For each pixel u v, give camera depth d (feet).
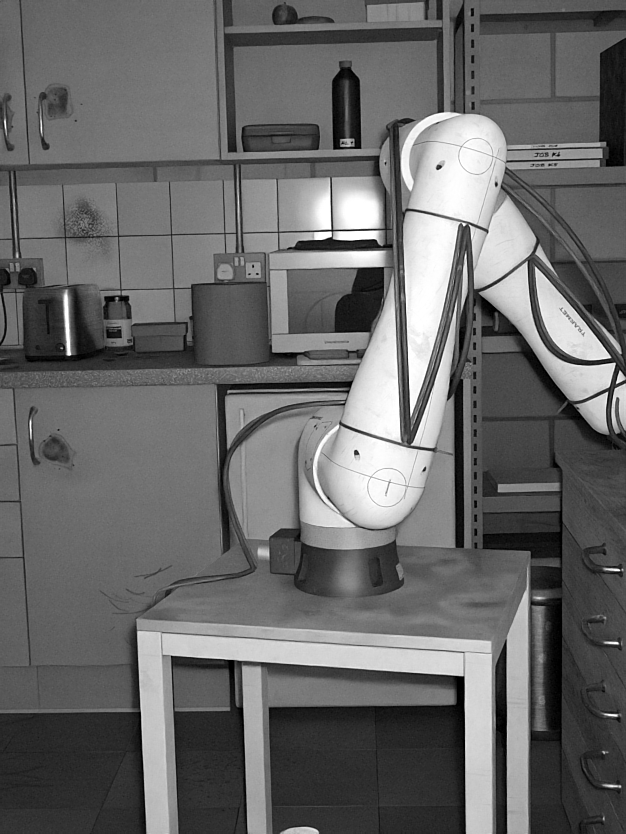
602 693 6.876
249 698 6.860
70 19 10.799
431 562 6.265
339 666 5.260
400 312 4.922
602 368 5.849
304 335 10.709
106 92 10.878
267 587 5.903
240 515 10.371
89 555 10.534
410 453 5.089
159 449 10.382
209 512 10.444
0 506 10.500
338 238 11.941
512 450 12.211
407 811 8.950
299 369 10.112
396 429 5.059
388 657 5.196
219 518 10.451
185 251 12.010
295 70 11.695
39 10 10.797
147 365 10.443
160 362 10.655
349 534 5.697
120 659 10.657
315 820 8.850
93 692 10.933
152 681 5.499
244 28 10.861
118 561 10.533
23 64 10.883
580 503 7.451
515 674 6.440
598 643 6.376
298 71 11.695
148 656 5.486
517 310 5.811
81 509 10.479
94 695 10.936
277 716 10.754
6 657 10.690
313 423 5.766
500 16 11.285
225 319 10.255
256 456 10.295
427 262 5.046
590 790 7.306
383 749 10.027
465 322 10.974
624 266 11.917
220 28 10.830
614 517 6.274
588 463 7.672
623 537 6.047
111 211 11.980
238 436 5.972
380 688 10.545
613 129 11.028
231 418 10.256
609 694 6.679
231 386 10.668
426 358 5.070
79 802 9.225
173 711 6.104
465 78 10.557
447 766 9.675
